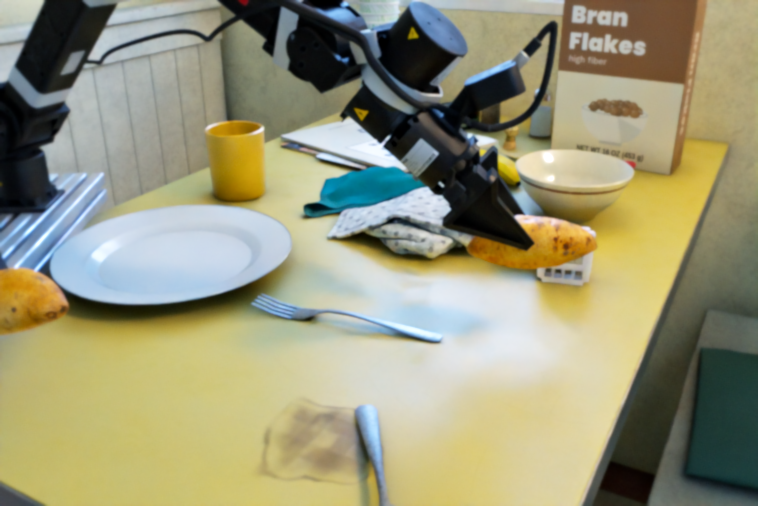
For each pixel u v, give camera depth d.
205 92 1.707
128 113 1.517
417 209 0.884
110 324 0.729
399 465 0.540
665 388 1.519
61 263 0.812
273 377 0.644
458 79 1.487
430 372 0.649
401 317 0.738
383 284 0.803
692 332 1.446
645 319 0.730
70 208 0.909
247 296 0.781
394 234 0.868
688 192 1.057
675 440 1.040
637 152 1.139
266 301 0.755
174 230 0.925
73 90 1.388
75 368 0.659
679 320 1.450
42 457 0.551
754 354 1.189
